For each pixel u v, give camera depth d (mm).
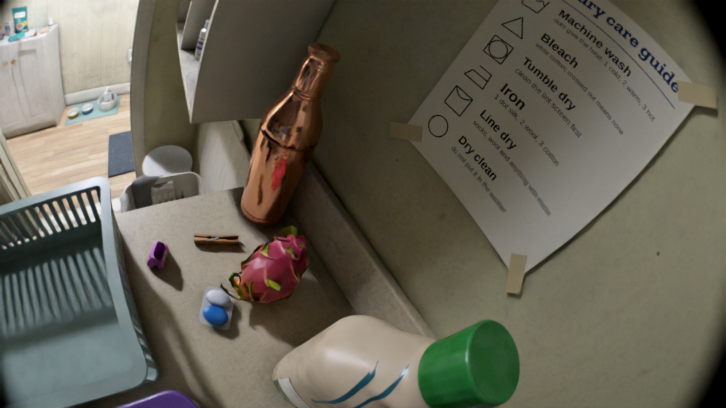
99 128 1218
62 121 1009
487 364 107
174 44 672
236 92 358
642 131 101
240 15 253
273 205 384
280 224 440
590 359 151
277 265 308
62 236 194
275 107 291
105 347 171
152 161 869
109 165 1129
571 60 136
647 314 104
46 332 119
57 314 144
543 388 193
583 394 149
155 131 911
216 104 351
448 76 233
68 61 859
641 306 111
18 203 111
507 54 180
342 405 145
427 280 308
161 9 519
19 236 124
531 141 189
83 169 996
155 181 727
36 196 135
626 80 100
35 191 679
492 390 96
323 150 401
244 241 386
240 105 384
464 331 126
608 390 124
